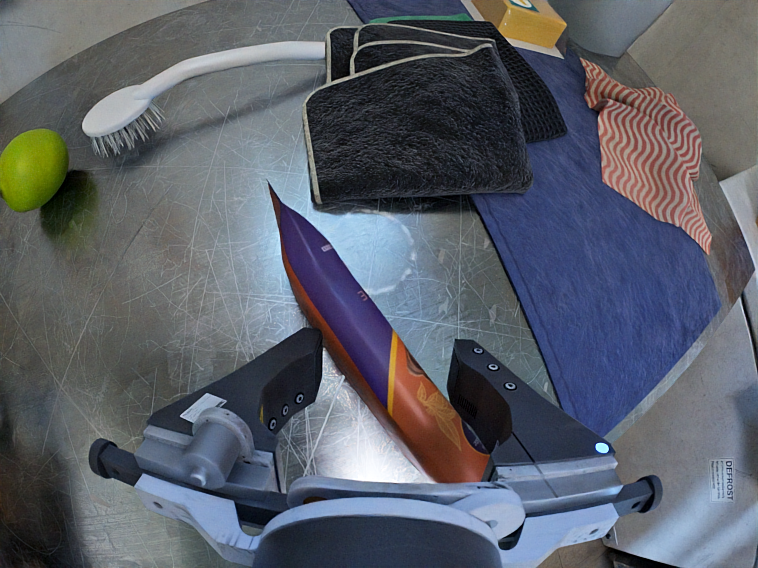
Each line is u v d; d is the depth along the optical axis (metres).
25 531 0.125
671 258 0.280
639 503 0.076
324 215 0.237
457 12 0.346
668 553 0.589
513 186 0.246
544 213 0.264
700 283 0.281
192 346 0.200
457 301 0.233
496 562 0.053
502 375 0.131
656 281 0.267
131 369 0.188
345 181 0.227
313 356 0.143
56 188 0.197
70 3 0.201
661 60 0.712
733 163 0.681
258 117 0.255
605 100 0.300
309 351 0.142
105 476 0.079
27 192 0.166
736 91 0.547
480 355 0.146
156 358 0.194
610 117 0.310
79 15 0.226
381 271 0.231
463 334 0.227
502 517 0.062
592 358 0.233
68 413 0.170
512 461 0.087
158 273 0.209
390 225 0.242
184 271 0.212
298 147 0.251
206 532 0.066
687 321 0.262
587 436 0.094
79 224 0.208
